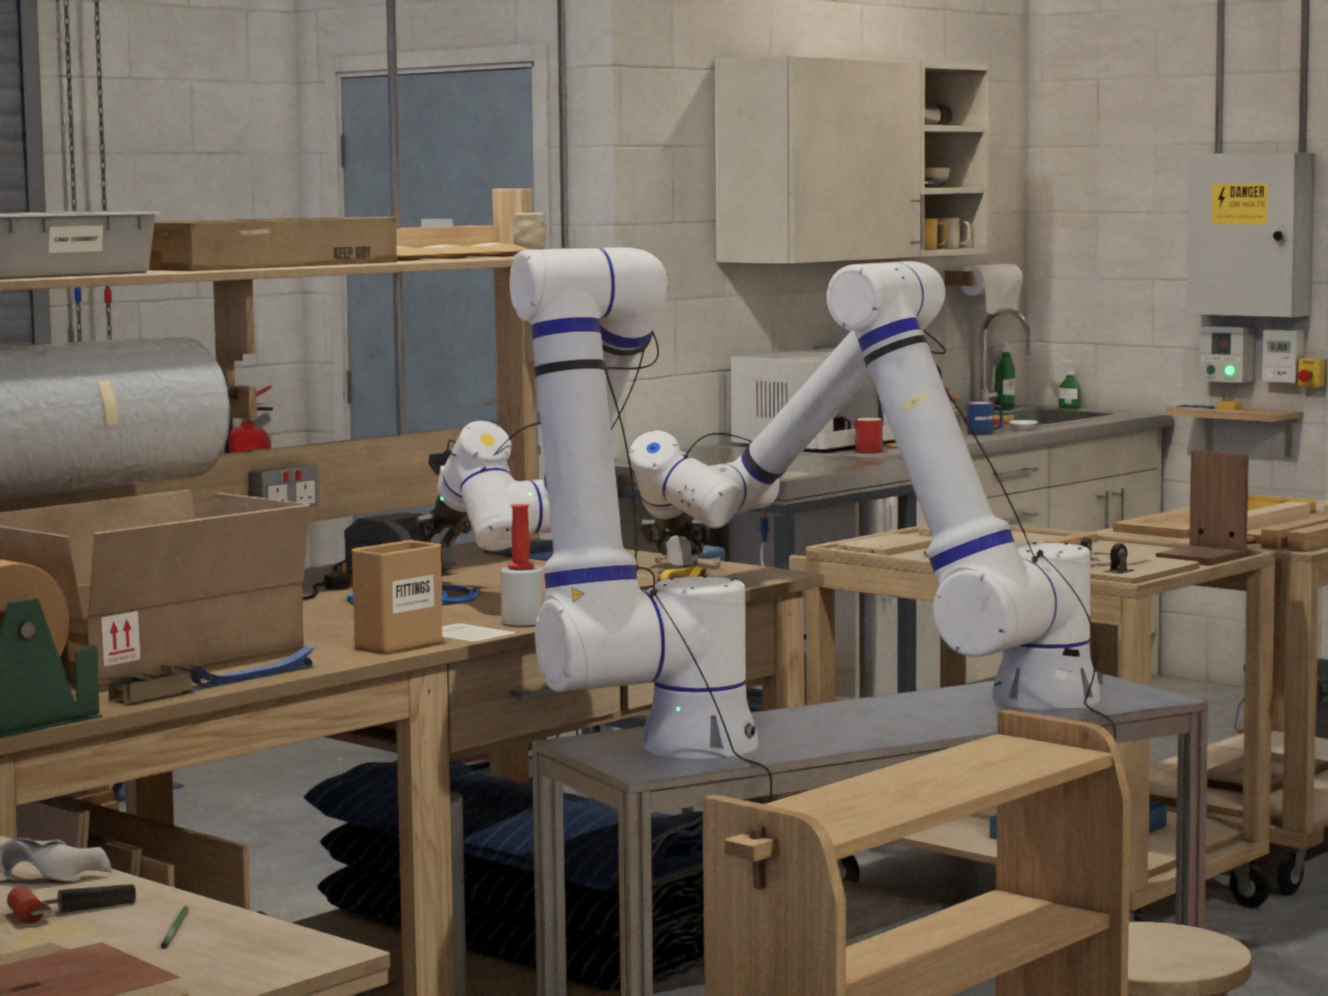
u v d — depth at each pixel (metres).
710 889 3.209
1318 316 7.907
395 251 4.884
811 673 5.854
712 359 7.431
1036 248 8.600
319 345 8.001
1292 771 5.783
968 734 4.334
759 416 7.318
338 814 5.094
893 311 4.483
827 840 3.083
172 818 4.860
